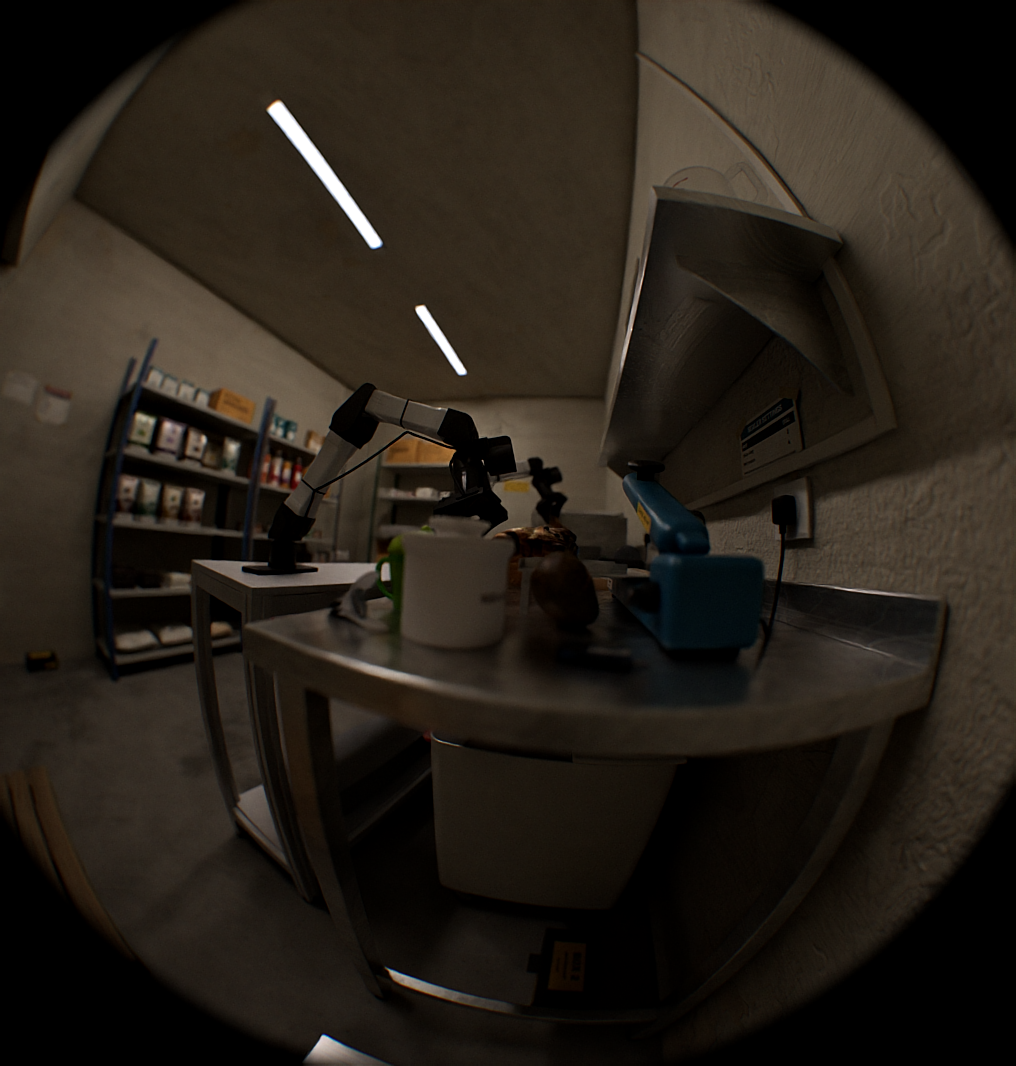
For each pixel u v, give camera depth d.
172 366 1.411
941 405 0.101
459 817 0.465
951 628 0.087
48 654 0.562
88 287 0.622
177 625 1.391
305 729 0.212
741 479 0.510
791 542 0.355
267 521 2.490
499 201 1.201
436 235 1.443
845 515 0.245
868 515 0.207
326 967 0.183
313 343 2.513
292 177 0.884
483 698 0.173
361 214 1.226
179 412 1.421
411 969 0.233
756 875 0.185
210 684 0.532
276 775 0.404
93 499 0.988
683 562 0.240
